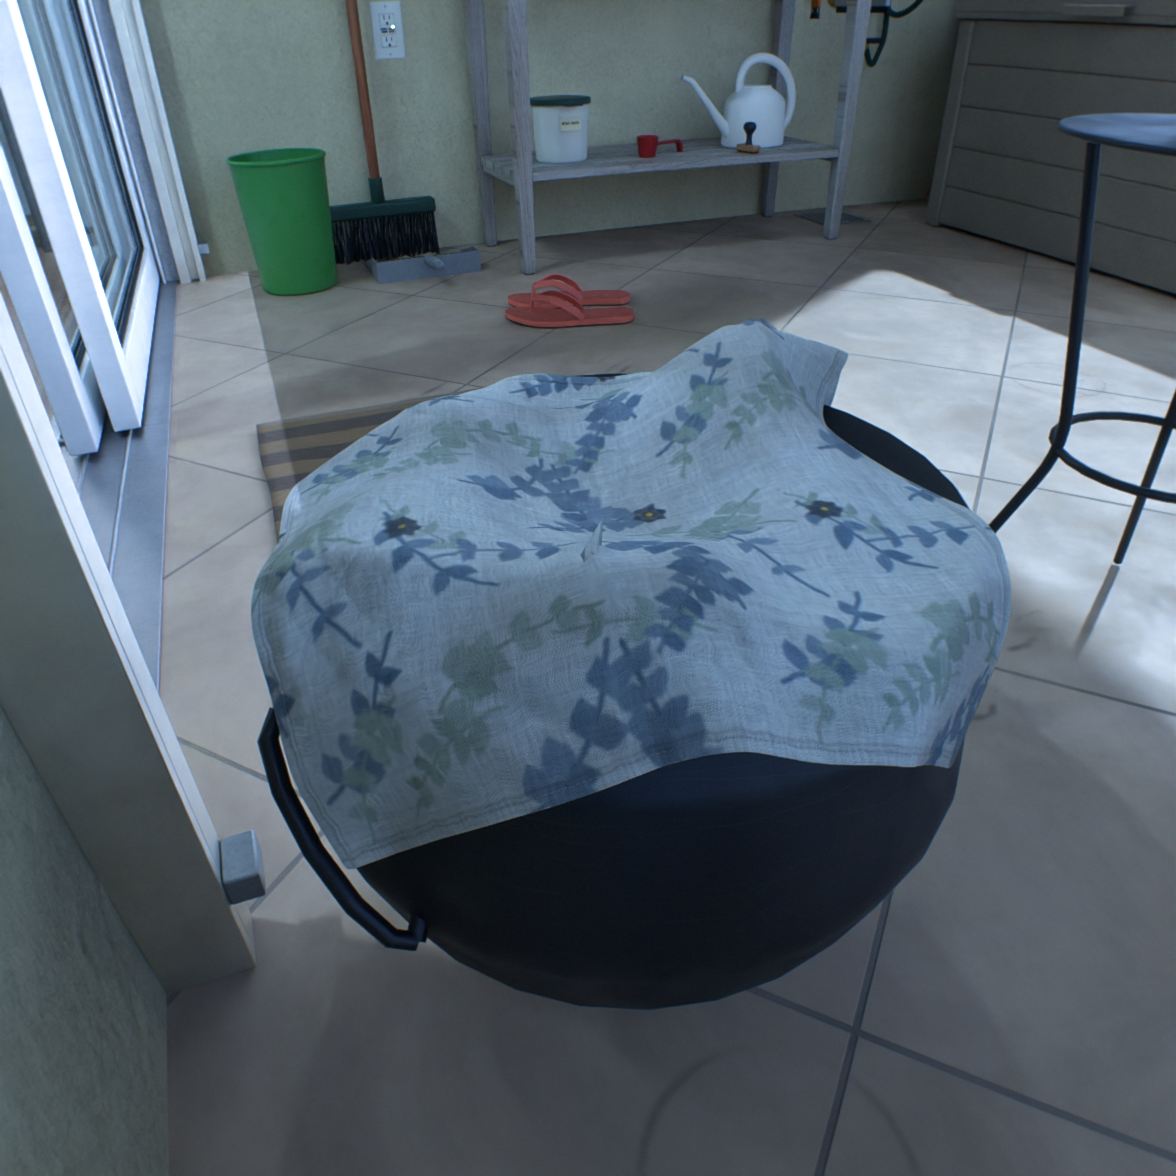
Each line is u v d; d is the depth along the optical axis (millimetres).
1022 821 635
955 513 440
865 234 2247
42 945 368
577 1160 452
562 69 2077
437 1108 476
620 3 2043
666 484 477
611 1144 459
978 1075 482
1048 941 552
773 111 2061
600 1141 460
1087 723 719
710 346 513
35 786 407
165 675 798
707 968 376
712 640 322
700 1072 490
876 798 372
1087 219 601
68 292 1122
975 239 2194
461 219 2182
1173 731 708
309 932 571
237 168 1711
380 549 375
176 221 1928
